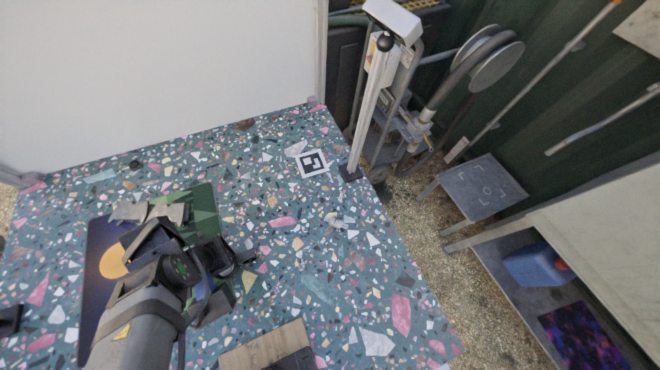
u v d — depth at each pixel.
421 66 1.444
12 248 0.559
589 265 0.657
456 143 1.504
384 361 0.469
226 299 0.395
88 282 0.525
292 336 0.478
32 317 0.492
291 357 0.454
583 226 0.622
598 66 0.805
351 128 1.453
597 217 0.587
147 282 0.242
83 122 0.579
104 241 0.569
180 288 0.281
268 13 0.533
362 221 0.612
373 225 0.607
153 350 0.190
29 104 0.502
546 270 0.894
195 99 0.644
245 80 0.655
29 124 0.535
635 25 0.687
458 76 0.739
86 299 0.508
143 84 0.558
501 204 1.140
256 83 0.677
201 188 0.645
